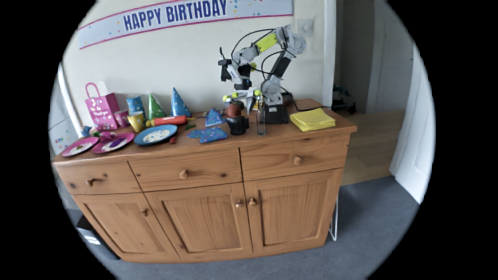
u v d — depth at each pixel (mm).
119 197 703
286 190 737
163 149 605
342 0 2662
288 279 834
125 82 899
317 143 639
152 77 900
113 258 949
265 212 790
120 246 878
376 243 905
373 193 1269
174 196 711
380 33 2155
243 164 659
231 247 901
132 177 658
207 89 947
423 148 1028
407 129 1204
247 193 724
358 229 1026
